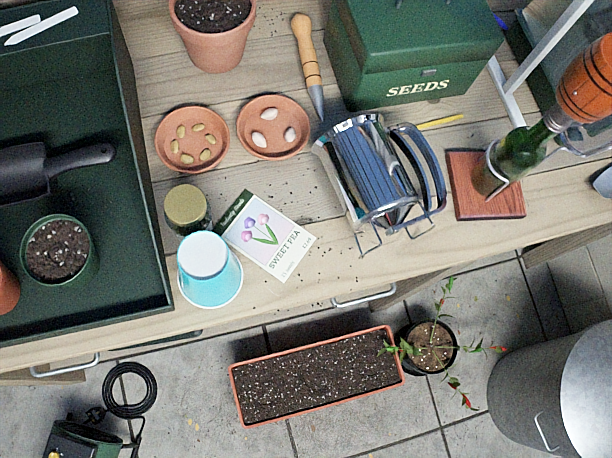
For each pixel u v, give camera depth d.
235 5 0.680
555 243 1.462
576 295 1.538
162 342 1.135
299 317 1.519
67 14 0.569
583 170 0.784
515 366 1.377
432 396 1.487
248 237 0.682
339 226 0.705
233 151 0.722
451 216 0.729
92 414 1.334
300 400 1.300
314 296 0.671
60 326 0.614
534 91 0.806
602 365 1.074
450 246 0.714
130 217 0.669
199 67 0.750
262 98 0.730
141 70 0.748
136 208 0.674
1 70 0.662
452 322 1.564
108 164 0.689
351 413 1.445
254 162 0.723
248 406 1.280
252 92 0.756
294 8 0.817
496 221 0.735
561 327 1.599
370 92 0.714
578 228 0.749
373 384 1.333
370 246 0.701
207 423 1.390
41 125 0.696
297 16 0.772
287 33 0.800
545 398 1.145
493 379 1.481
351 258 0.693
